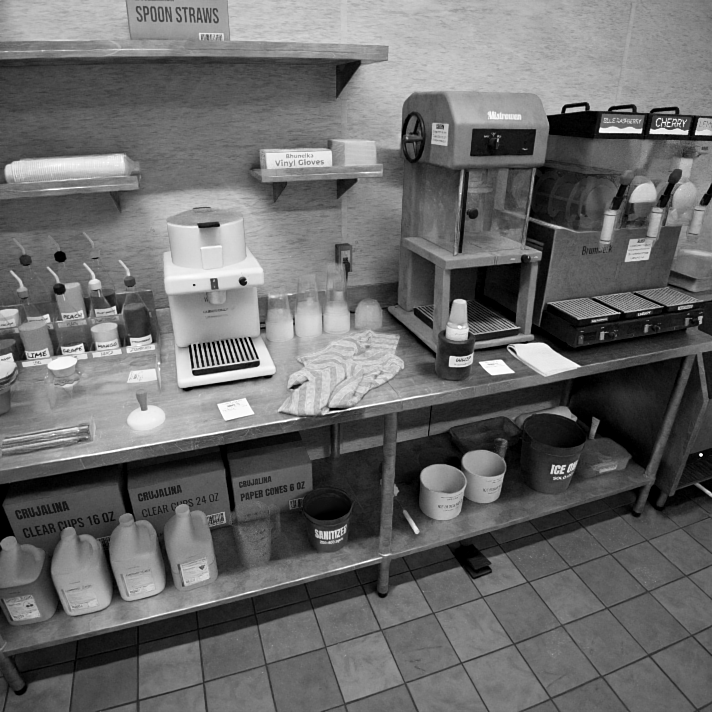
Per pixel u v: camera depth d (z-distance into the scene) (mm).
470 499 2053
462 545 2101
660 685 1576
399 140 1875
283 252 1915
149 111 1578
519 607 1859
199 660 1673
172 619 1812
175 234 1441
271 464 1915
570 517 2273
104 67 1488
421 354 1719
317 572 1736
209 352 1625
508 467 2243
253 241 1861
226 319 1660
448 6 1726
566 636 1748
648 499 2367
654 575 1973
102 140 1569
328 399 1390
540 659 1674
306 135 1763
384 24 1688
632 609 1837
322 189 1861
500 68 1879
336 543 1798
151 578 1602
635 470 2214
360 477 2186
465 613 1840
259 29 1578
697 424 2030
